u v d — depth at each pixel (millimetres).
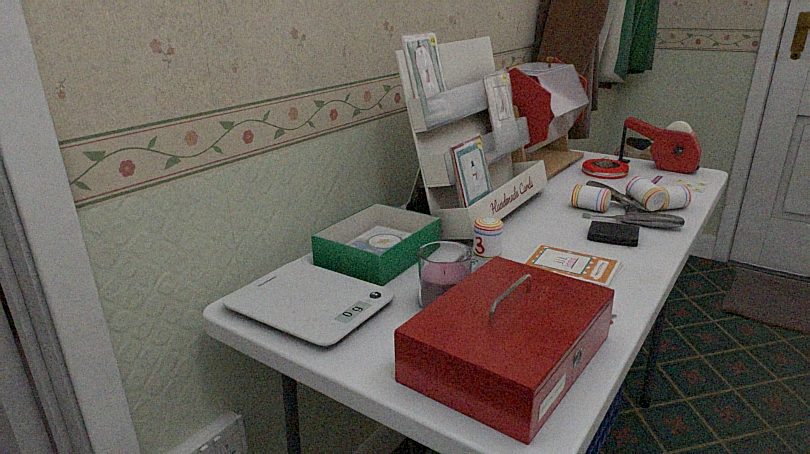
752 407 1693
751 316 2139
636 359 1921
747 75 2303
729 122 2396
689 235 1078
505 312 689
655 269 950
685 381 1810
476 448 589
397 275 941
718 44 2326
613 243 1043
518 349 618
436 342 633
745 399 1726
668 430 1611
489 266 805
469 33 1420
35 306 714
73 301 722
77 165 703
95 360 765
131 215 777
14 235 671
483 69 1233
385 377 695
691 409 1689
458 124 1142
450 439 606
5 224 677
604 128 2615
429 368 641
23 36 614
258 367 1051
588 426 614
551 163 1489
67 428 815
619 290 886
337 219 1148
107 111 719
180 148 817
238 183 918
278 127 963
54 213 680
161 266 833
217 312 845
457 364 611
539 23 1705
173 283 857
